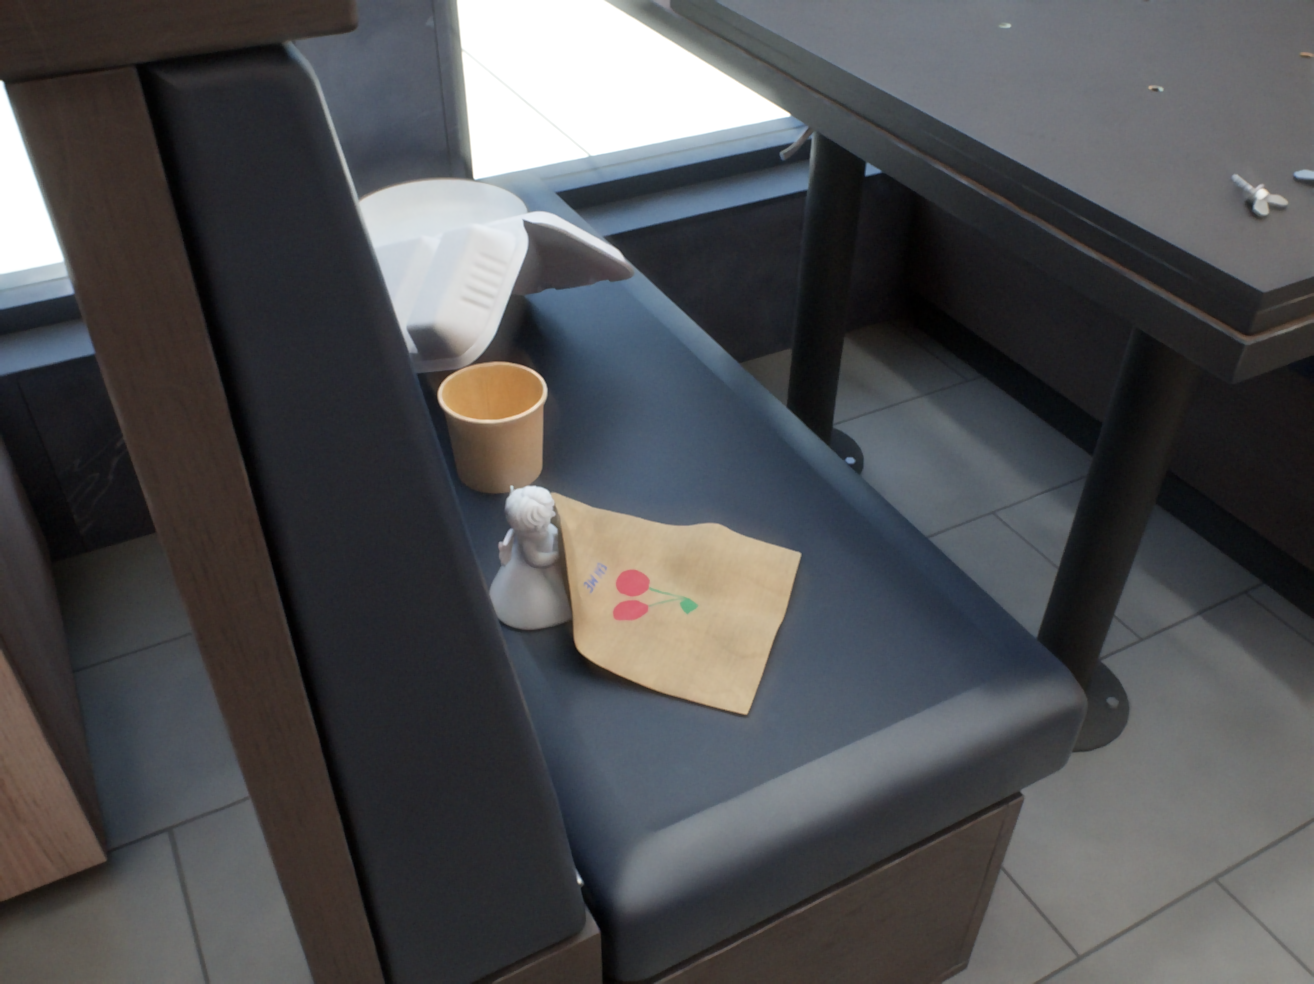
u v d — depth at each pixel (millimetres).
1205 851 1321
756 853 794
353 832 570
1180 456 1699
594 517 1038
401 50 1498
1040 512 1788
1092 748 1428
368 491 453
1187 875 1297
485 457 1047
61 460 1591
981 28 1104
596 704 881
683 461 1119
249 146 357
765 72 1111
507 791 606
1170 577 1677
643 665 902
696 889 776
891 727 868
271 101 353
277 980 1189
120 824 1331
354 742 530
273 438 420
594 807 812
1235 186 831
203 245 370
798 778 832
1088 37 1087
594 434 1151
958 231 1983
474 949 677
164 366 383
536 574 926
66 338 1553
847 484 1098
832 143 1520
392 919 621
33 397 1523
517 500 888
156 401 389
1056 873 1297
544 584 931
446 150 1605
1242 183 805
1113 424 1218
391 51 1492
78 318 1596
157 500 410
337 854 567
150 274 364
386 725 533
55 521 1638
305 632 482
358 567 472
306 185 373
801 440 1151
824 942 913
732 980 870
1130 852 1319
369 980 641
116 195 346
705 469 1109
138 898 1259
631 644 918
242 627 460
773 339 2115
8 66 310
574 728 863
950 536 1741
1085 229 822
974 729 872
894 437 1935
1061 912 1259
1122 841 1330
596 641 920
